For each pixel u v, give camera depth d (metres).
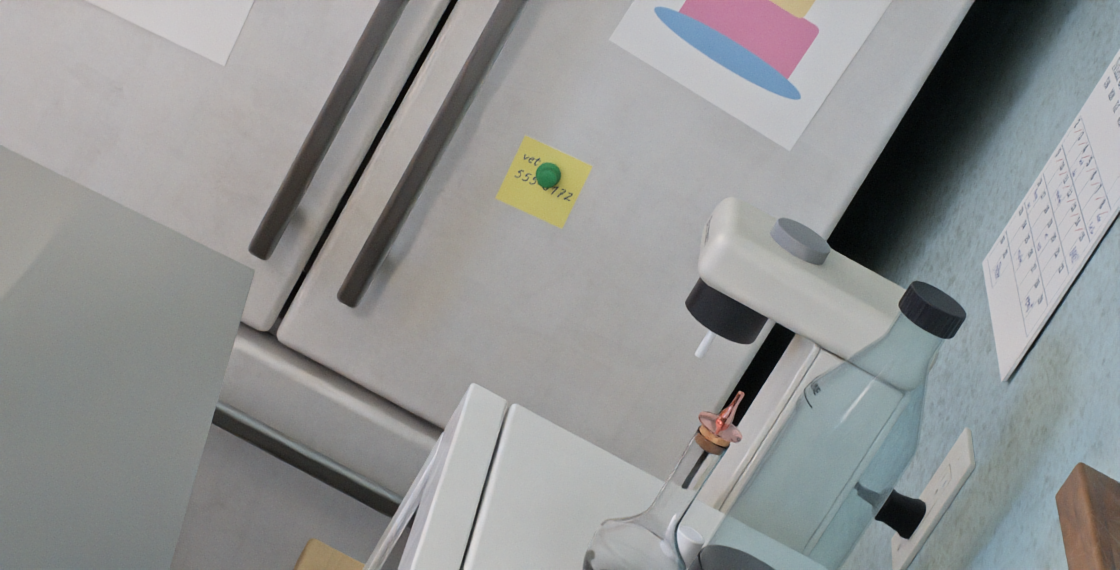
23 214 2.045
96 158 2.821
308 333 2.864
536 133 2.765
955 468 2.241
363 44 2.695
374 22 2.687
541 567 1.725
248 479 2.929
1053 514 1.944
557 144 2.767
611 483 1.890
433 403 2.877
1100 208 2.223
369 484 2.861
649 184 2.772
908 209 3.010
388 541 1.930
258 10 2.749
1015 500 2.052
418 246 2.819
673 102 2.740
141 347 1.954
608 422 2.865
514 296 2.828
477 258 2.817
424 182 2.740
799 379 1.980
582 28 2.723
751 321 1.990
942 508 2.222
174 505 1.780
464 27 2.735
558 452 1.891
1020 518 2.016
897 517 2.259
